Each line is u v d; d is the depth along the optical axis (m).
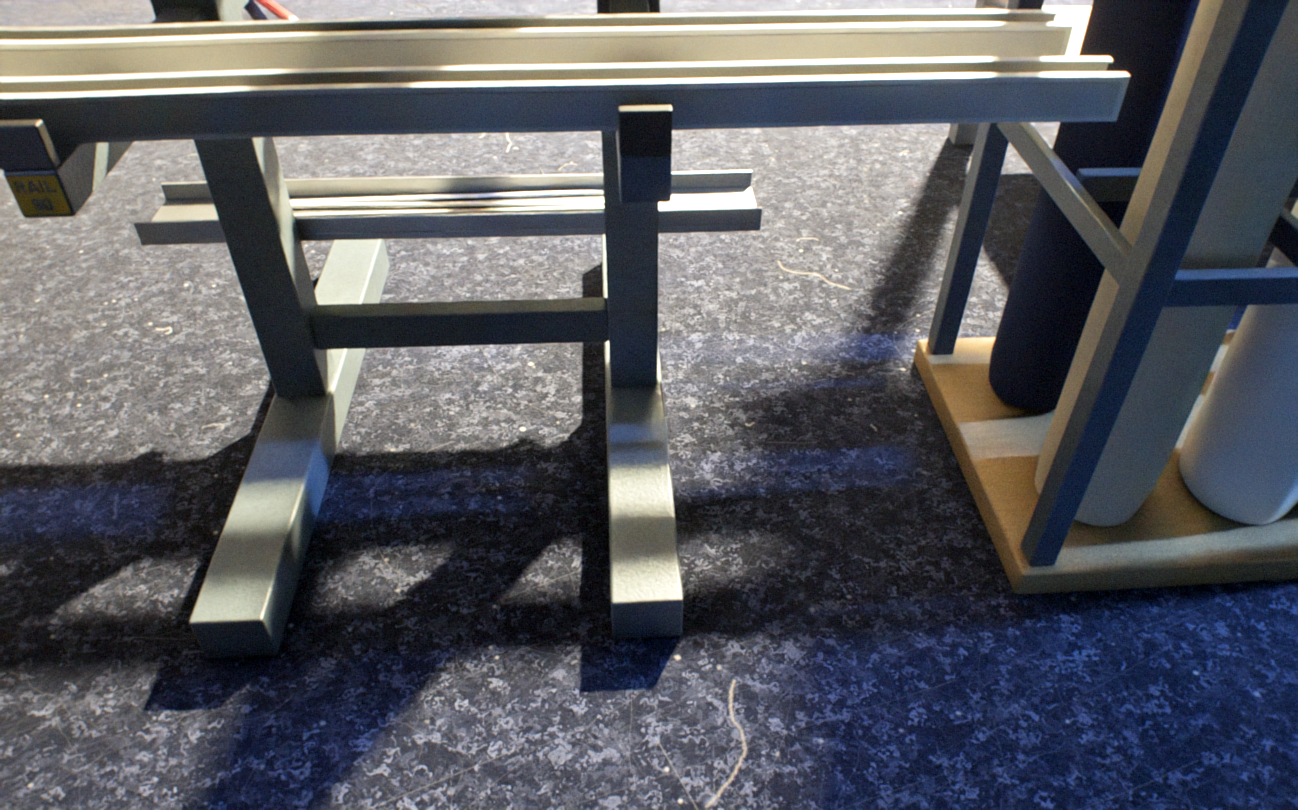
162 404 1.035
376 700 0.761
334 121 0.539
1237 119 0.565
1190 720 0.749
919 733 0.742
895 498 0.934
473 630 0.813
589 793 0.704
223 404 1.035
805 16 0.625
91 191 0.551
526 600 0.837
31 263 1.250
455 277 1.230
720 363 1.096
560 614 0.825
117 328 1.140
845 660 0.792
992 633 0.814
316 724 0.745
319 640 0.804
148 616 0.821
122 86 0.548
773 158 1.493
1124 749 0.731
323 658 0.791
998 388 0.994
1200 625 0.819
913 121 0.561
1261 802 0.698
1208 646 0.803
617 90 0.538
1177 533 0.861
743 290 1.211
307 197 0.963
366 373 1.078
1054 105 0.559
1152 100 0.757
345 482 0.946
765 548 0.883
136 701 0.757
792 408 1.036
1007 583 0.855
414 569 0.863
